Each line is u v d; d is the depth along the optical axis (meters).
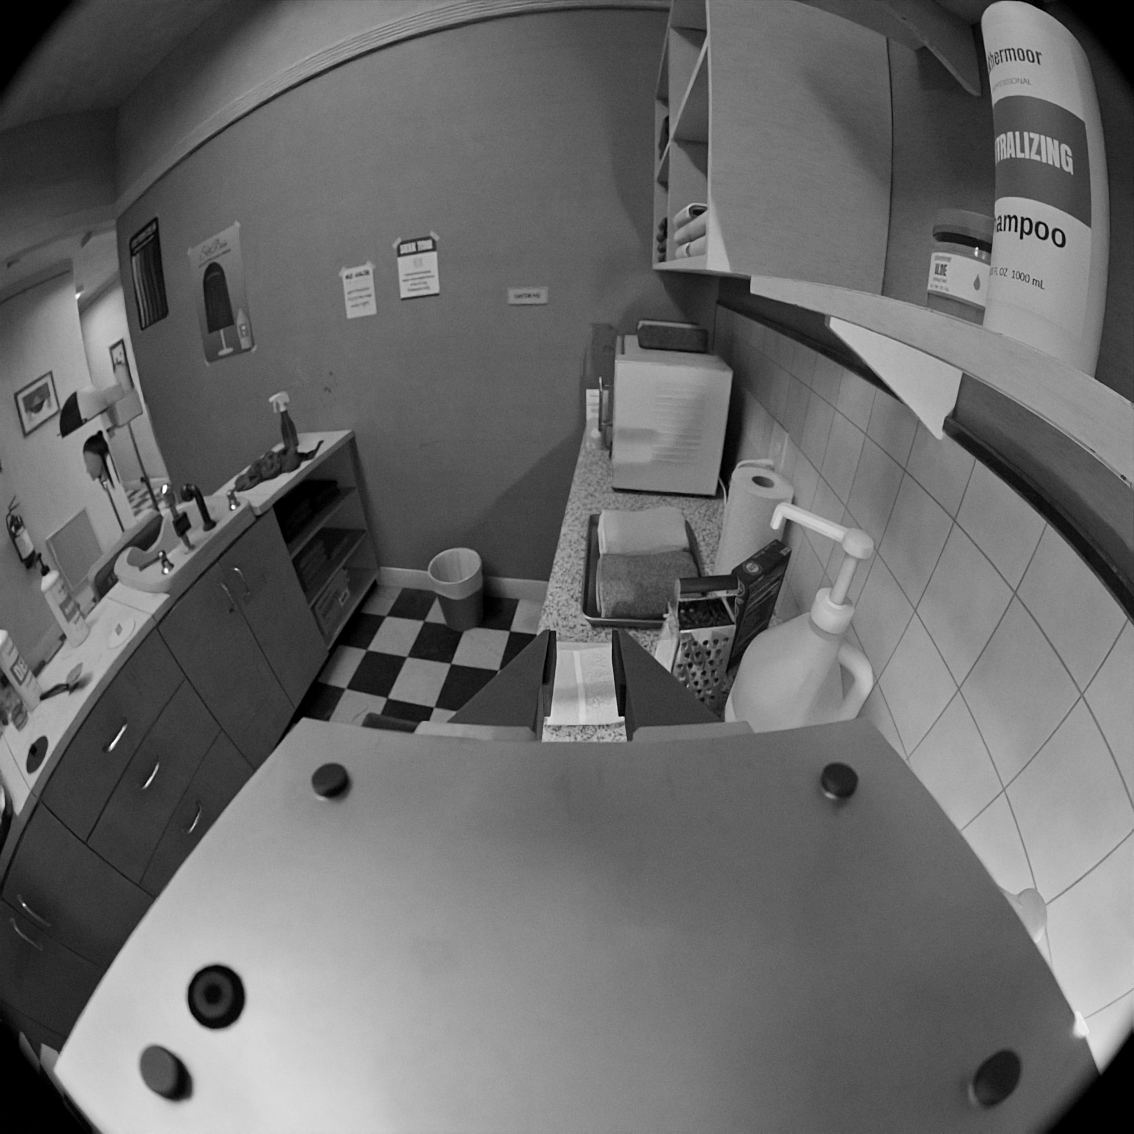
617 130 1.105
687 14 0.490
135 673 0.759
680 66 0.613
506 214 1.313
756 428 0.988
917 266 0.333
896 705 0.389
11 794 0.271
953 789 0.265
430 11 0.819
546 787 0.057
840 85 0.280
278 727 1.403
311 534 1.661
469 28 0.889
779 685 0.401
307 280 1.473
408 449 1.879
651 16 0.823
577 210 1.284
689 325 1.171
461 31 0.896
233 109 0.946
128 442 3.476
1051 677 0.173
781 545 0.650
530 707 0.098
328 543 1.973
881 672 0.431
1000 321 0.130
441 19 0.845
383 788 0.055
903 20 0.118
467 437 1.817
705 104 0.506
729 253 0.440
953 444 0.311
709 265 0.452
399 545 2.184
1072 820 0.115
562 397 1.677
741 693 0.447
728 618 0.544
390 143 1.160
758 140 0.354
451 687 1.788
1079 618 0.151
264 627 1.351
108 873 0.499
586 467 1.337
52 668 0.594
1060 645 0.168
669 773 0.059
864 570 0.494
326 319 1.570
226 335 1.612
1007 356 0.089
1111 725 0.102
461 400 1.729
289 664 1.496
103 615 0.795
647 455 1.124
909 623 0.384
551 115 1.094
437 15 0.831
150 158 0.985
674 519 0.934
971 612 0.283
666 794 0.055
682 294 1.402
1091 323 0.079
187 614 0.978
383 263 1.434
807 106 0.312
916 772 0.328
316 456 1.607
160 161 1.003
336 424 1.844
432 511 2.044
